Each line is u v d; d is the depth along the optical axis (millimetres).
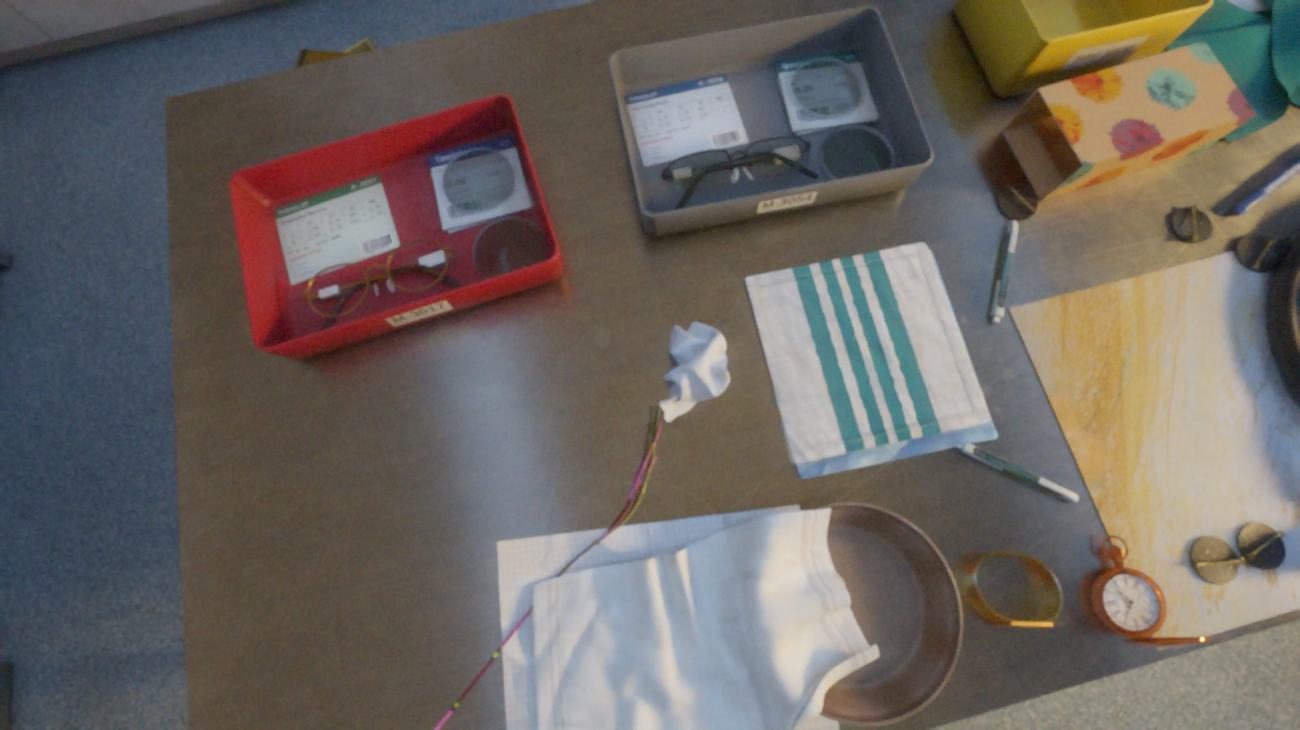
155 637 1266
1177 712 1187
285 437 463
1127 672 1209
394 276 493
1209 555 422
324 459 458
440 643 421
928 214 502
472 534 441
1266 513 431
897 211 504
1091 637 413
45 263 1510
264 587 434
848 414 454
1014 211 499
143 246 1516
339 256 498
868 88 527
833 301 479
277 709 412
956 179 511
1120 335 469
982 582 424
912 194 508
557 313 485
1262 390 455
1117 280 483
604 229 505
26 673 1251
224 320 490
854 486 444
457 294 449
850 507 418
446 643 421
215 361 481
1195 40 527
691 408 462
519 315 486
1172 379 459
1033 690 405
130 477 1359
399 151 510
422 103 543
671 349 457
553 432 460
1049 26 548
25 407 1408
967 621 418
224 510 449
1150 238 492
